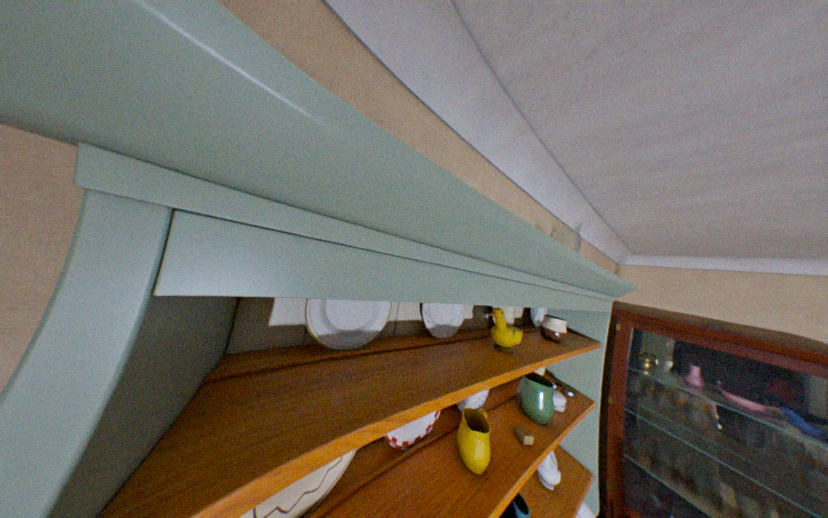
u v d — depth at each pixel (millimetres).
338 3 327
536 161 679
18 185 212
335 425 187
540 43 385
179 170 100
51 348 93
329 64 330
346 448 181
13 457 95
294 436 172
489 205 190
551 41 382
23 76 78
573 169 713
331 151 111
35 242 217
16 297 217
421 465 396
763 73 434
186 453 157
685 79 434
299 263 135
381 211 149
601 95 461
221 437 167
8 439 94
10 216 212
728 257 1490
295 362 261
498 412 589
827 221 934
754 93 464
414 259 192
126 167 93
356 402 218
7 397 92
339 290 154
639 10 350
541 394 586
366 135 113
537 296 388
